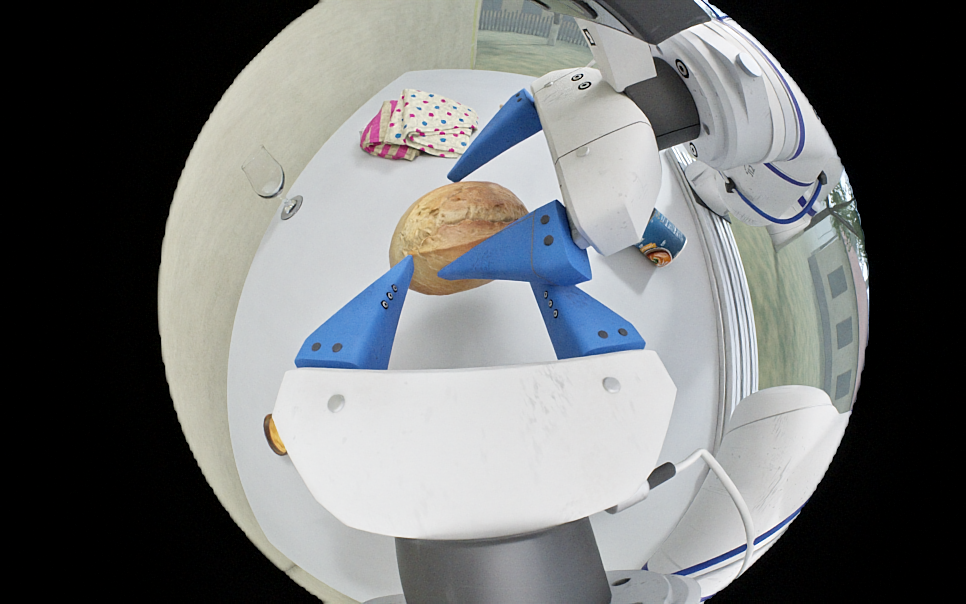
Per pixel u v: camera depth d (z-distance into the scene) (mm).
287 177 414
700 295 415
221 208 185
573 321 94
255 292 274
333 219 348
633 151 64
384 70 613
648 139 62
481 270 117
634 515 254
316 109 392
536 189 428
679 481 280
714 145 60
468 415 50
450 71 626
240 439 164
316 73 277
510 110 129
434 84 566
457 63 1389
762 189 98
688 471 287
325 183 373
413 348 305
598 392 58
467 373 60
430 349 308
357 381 52
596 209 72
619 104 68
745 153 51
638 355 71
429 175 407
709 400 340
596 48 52
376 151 396
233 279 287
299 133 378
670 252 347
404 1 292
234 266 285
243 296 263
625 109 66
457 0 630
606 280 384
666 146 82
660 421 51
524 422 50
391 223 361
